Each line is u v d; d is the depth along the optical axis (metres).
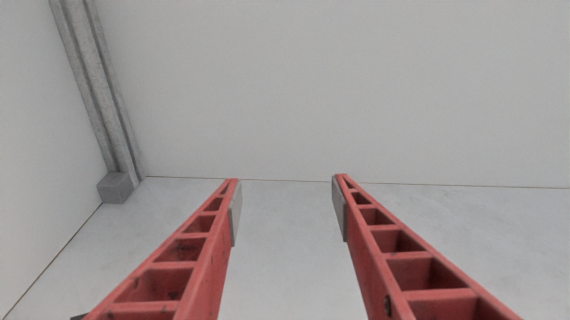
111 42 0.569
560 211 0.539
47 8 0.509
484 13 0.475
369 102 0.558
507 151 0.564
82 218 0.587
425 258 0.077
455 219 0.541
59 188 0.539
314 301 0.444
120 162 0.632
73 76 0.561
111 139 0.611
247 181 0.656
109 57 0.578
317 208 0.583
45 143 0.512
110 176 0.631
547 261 0.467
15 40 0.461
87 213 0.598
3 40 0.445
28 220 0.487
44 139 0.510
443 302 0.064
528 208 0.549
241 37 0.537
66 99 0.549
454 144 0.571
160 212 0.601
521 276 0.451
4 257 0.452
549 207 0.547
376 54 0.521
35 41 0.491
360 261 0.091
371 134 0.583
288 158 0.627
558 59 0.489
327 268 0.484
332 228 0.544
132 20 0.547
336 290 0.455
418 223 0.540
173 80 0.586
